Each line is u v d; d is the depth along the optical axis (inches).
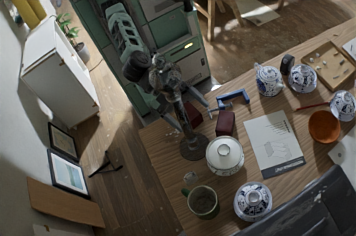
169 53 53.38
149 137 35.88
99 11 40.56
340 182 19.21
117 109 80.90
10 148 44.12
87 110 76.33
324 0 88.14
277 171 28.64
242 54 80.33
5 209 32.50
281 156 29.47
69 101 70.72
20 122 53.45
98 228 61.08
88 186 68.56
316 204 19.10
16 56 64.60
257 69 35.53
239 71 76.84
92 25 43.06
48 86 63.65
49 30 64.47
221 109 34.58
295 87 33.74
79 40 110.83
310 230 17.47
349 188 18.52
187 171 31.79
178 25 52.30
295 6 88.53
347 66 33.31
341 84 32.21
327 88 32.59
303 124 30.90
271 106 33.58
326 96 31.98
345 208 17.68
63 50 64.62
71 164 67.88
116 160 70.89
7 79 54.05
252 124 32.82
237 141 29.42
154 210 60.54
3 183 35.98
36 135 59.28
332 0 87.51
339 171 19.86
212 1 74.28
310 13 84.54
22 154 48.15
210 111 34.92
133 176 66.94
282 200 26.72
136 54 28.71
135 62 28.14
